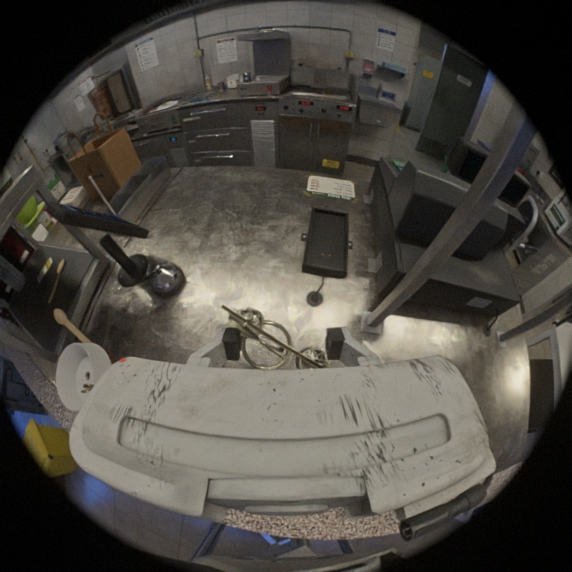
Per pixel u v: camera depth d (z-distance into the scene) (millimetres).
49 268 457
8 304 382
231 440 68
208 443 66
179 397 82
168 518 687
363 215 562
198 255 504
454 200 295
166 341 403
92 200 688
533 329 1176
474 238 333
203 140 1675
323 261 477
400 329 407
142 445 59
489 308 370
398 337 399
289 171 666
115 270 492
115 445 52
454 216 160
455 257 368
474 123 1238
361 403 80
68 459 657
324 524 223
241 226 545
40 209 758
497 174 93
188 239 530
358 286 457
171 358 386
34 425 551
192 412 76
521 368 319
